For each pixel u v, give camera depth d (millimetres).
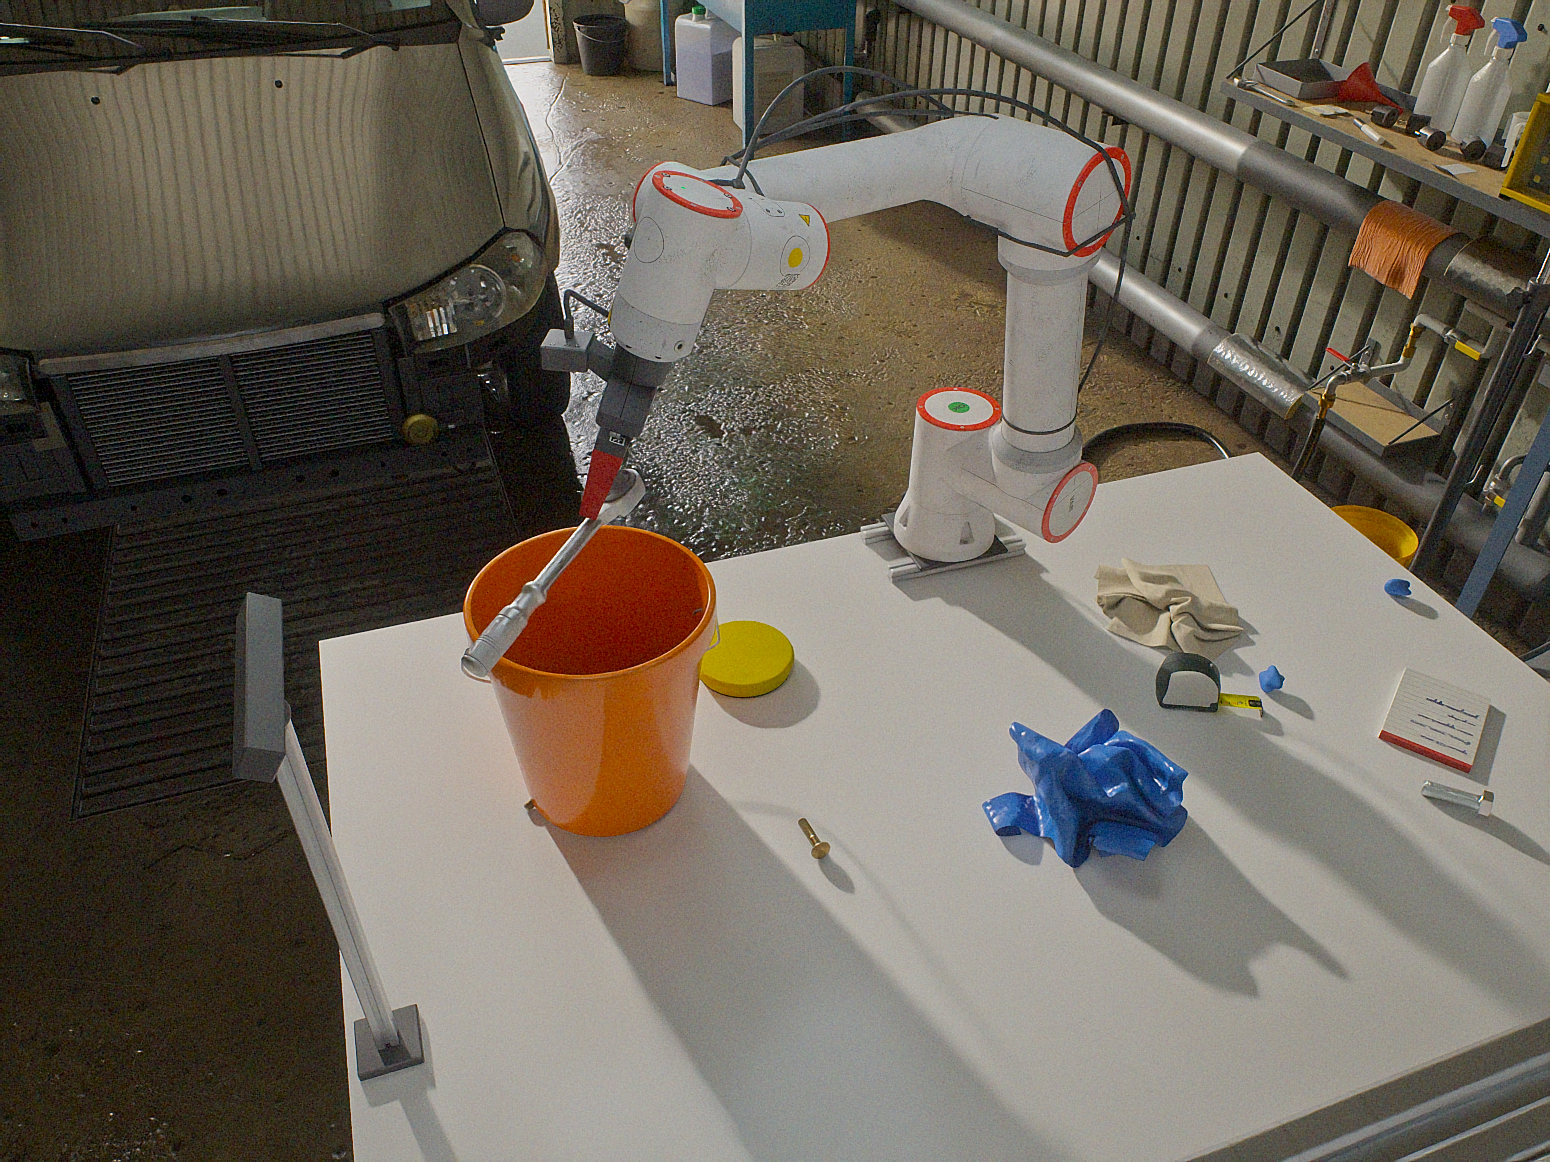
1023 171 1231
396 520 3048
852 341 3882
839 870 1281
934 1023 1136
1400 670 1546
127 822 2247
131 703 2516
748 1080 1088
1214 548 1758
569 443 3363
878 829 1326
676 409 3519
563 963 1185
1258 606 1650
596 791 1245
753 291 4188
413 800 1354
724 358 3779
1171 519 1817
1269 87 2835
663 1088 1081
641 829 1323
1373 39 2763
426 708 1473
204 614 2740
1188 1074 1096
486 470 3269
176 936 2046
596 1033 1125
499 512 3081
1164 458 3324
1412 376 2860
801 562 1721
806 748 1425
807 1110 1066
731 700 1490
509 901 1244
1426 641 1593
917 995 1160
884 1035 1126
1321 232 3048
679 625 1333
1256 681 1527
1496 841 1319
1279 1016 1144
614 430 1025
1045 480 1487
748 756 1414
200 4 4567
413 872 1273
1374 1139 198
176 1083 1832
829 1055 1109
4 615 2734
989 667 1544
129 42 2878
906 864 1288
